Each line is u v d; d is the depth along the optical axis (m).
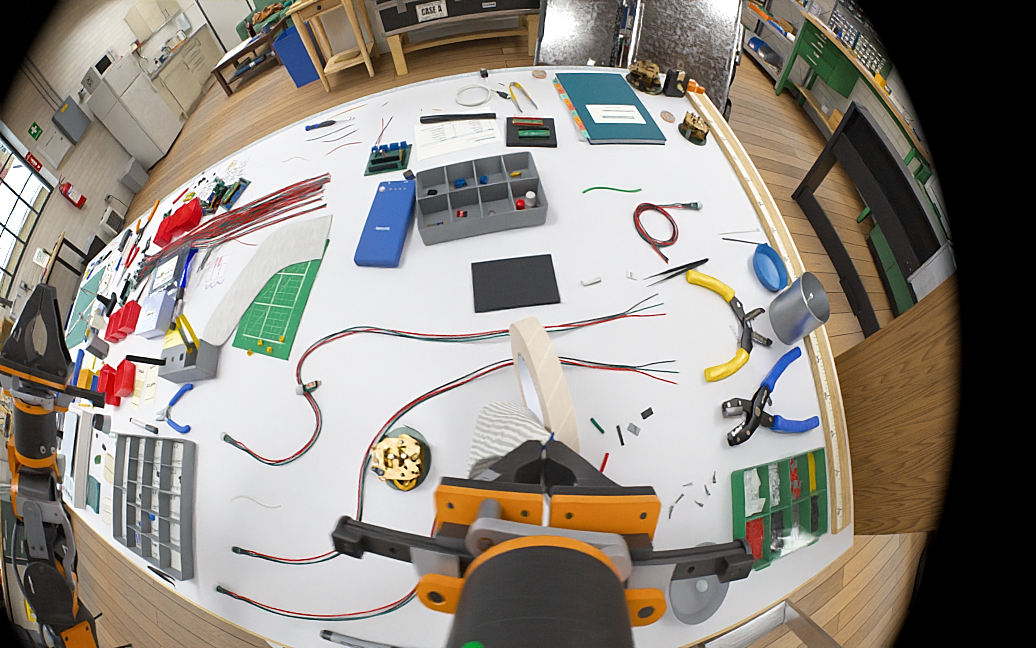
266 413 0.379
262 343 0.412
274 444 0.363
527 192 0.401
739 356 0.291
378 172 0.478
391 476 0.304
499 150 0.455
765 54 1.486
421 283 0.398
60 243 1.338
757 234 0.343
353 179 0.488
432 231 0.390
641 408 0.309
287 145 0.577
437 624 0.274
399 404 0.354
